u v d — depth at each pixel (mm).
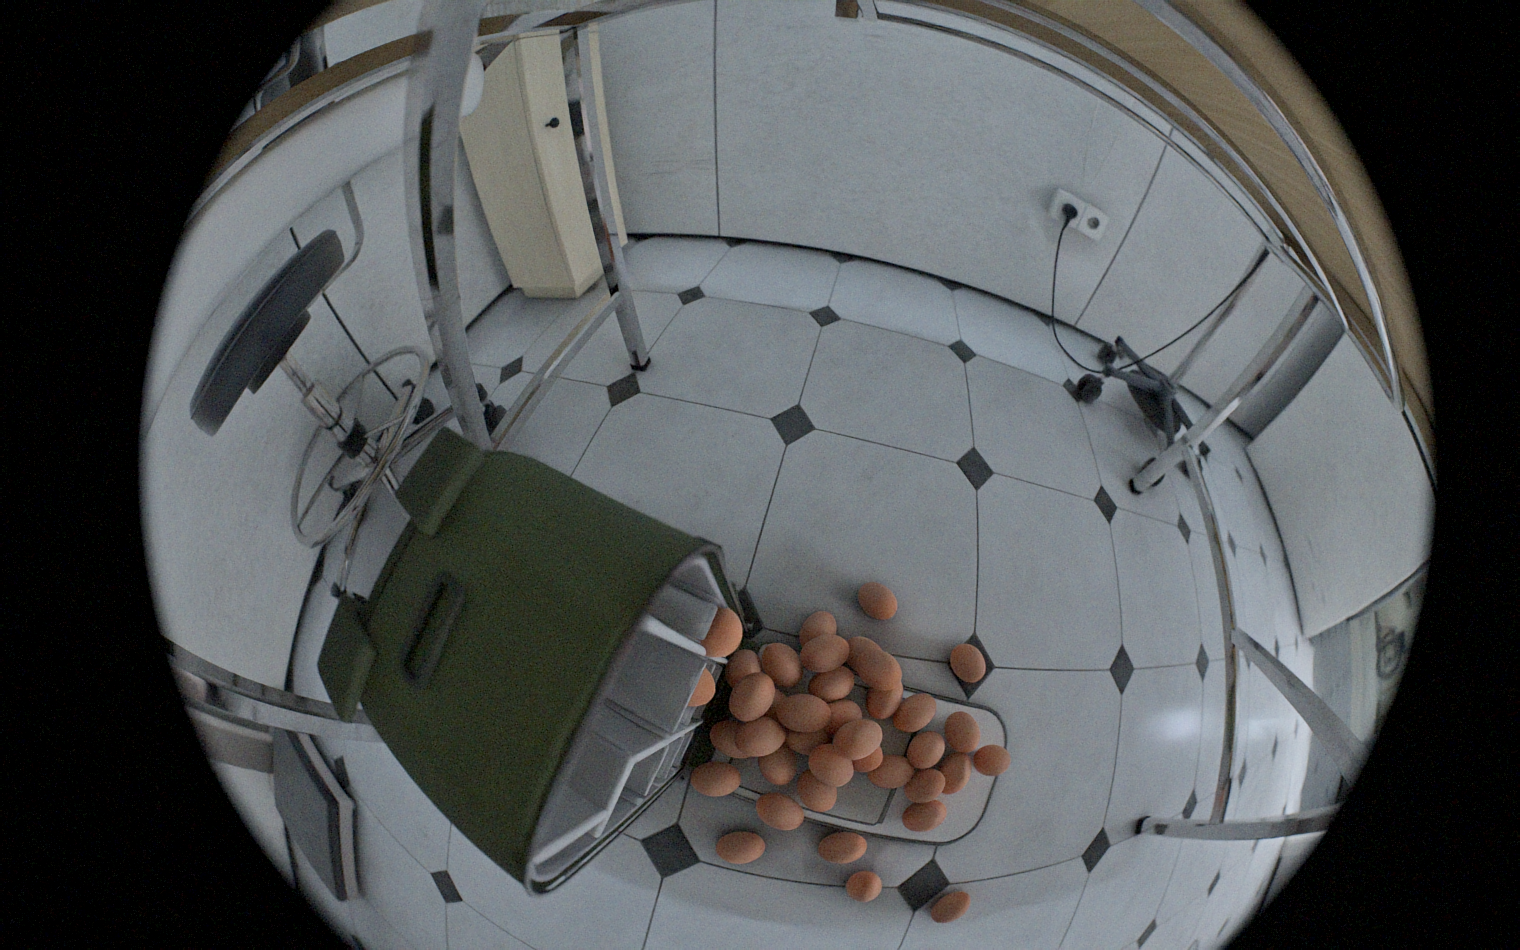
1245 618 403
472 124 376
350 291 355
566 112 468
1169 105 103
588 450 579
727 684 407
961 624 459
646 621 131
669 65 550
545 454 569
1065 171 560
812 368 707
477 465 126
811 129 683
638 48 498
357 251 228
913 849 286
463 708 79
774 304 821
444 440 124
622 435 599
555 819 97
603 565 121
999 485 587
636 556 129
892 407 665
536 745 79
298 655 230
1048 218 685
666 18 426
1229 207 328
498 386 655
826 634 397
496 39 110
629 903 217
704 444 597
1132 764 301
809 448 605
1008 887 225
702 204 917
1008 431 656
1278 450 563
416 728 68
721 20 440
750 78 581
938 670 424
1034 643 439
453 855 175
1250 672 319
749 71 564
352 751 195
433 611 95
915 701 359
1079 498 581
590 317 484
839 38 460
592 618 105
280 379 224
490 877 178
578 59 212
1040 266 806
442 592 100
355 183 235
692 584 228
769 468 580
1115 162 468
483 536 115
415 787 222
